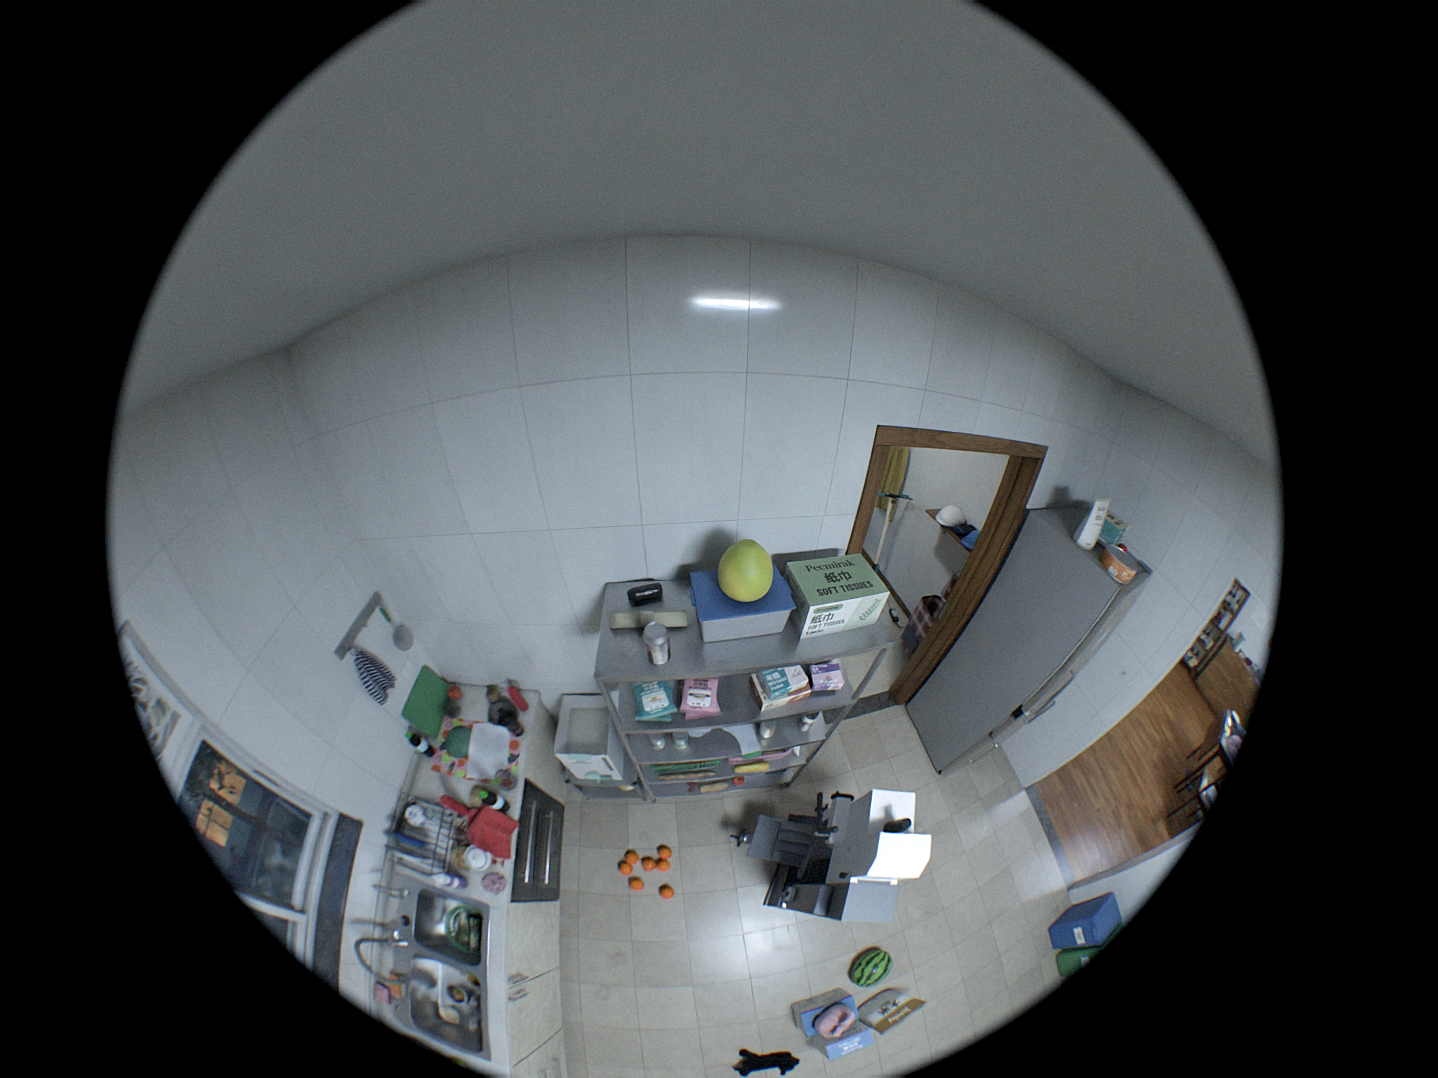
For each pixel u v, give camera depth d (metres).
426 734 1.153
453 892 0.576
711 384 0.834
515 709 1.357
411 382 0.710
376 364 0.654
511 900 0.683
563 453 0.892
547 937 0.716
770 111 0.160
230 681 0.270
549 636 1.284
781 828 1.293
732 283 0.699
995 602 1.363
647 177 0.315
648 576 1.152
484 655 1.338
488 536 1.006
